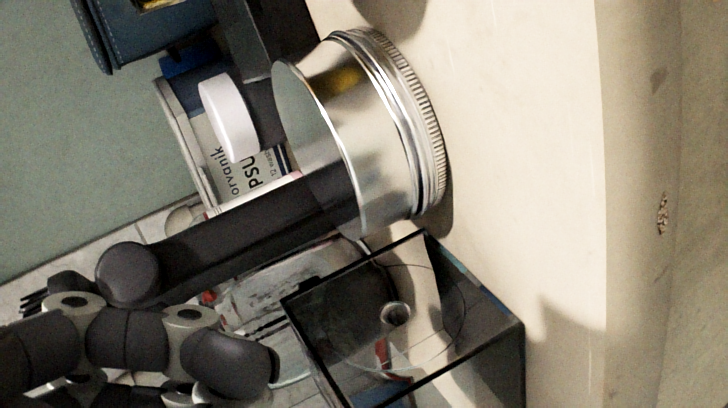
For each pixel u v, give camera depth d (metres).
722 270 0.246
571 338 0.202
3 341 0.122
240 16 0.312
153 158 0.706
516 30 0.158
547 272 0.199
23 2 0.573
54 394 0.192
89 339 0.194
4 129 0.614
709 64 0.185
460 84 0.199
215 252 0.298
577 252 0.177
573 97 0.148
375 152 0.221
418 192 0.236
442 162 0.234
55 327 0.185
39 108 0.624
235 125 0.394
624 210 0.161
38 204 0.663
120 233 0.714
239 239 0.302
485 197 0.218
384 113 0.221
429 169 0.232
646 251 0.173
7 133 0.617
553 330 0.213
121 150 0.685
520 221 0.202
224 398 0.205
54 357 0.180
